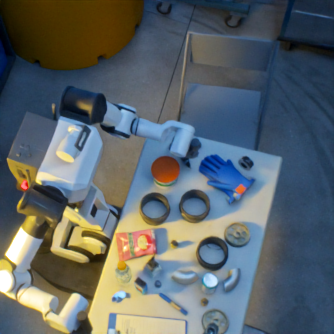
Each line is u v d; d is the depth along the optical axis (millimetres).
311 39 3643
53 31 3664
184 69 3203
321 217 3441
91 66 4018
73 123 2301
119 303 2646
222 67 3896
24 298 2200
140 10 4001
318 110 3699
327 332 3199
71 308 2114
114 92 3920
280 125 3691
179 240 2724
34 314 3421
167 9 4063
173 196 2808
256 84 3819
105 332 2605
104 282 2690
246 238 2677
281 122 3698
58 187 2239
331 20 3453
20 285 2235
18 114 3942
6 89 4027
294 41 3683
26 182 2396
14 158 2251
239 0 4081
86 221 2669
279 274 3345
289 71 3827
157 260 2700
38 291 2201
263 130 3691
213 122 3259
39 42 3797
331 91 3738
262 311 3279
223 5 3834
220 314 2565
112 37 3860
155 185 2840
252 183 2764
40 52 3897
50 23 3598
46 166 2237
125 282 2606
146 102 3863
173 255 2700
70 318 2097
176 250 2707
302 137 3643
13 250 2229
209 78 3876
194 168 2850
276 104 3749
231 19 3923
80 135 2146
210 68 3904
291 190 3523
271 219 3471
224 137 3217
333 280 3298
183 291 2633
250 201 2755
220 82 3855
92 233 2845
